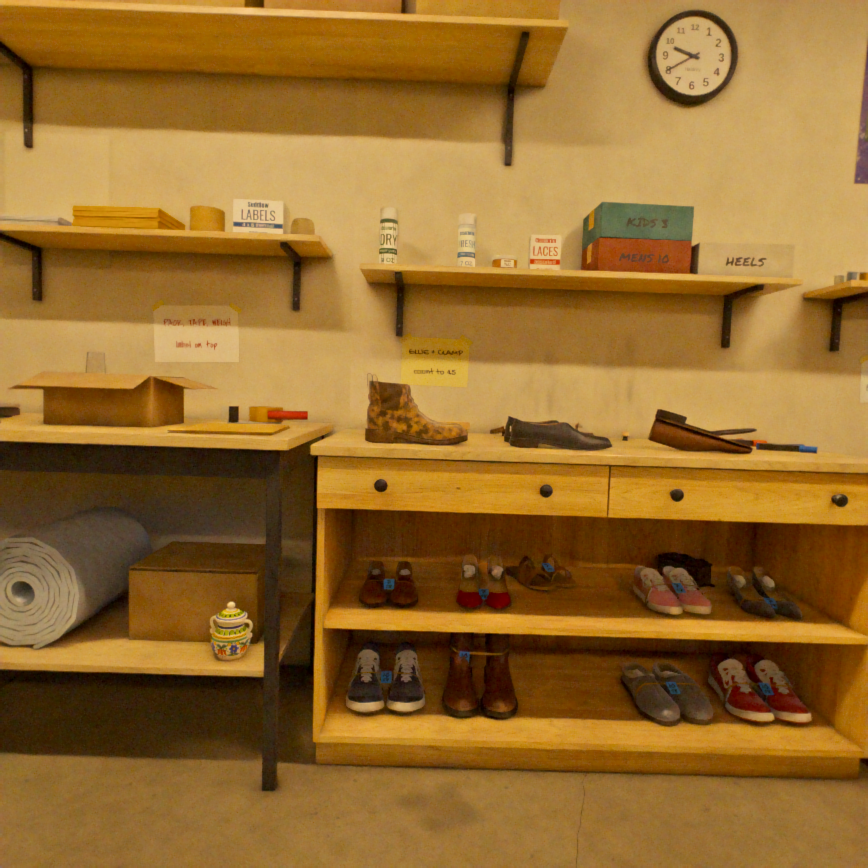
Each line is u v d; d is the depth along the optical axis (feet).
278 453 4.739
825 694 5.745
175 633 5.456
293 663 7.174
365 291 6.885
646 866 4.271
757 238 6.872
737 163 6.814
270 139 6.765
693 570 6.426
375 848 4.353
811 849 4.488
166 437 4.647
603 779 5.226
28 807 4.649
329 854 4.283
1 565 5.167
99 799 4.765
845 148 6.810
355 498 4.986
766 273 6.195
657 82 6.681
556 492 4.993
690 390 6.984
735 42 6.604
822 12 6.709
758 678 6.127
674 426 5.460
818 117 6.786
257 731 5.774
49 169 6.772
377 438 5.268
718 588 6.438
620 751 5.321
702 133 6.790
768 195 6.840
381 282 6.838
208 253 6.821
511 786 5.092
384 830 4.534
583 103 6.759
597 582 6.504
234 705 6.228
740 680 5.931
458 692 5.667
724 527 7.062
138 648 5.296
